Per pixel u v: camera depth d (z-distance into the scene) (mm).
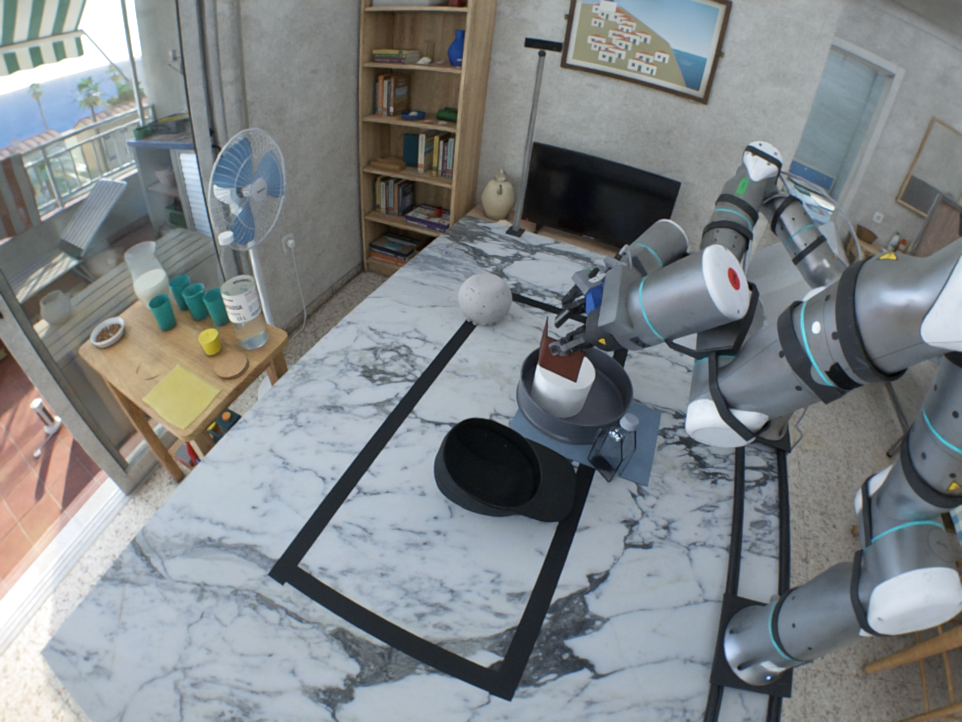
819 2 1146
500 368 1107
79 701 376
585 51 1710
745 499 871
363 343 1118
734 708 527
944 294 203
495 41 1819
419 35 1887
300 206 1920
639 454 943
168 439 1528
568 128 2000
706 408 492
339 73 1752
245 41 1184
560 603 684
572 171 1961
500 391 1049
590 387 977
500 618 655
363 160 2202
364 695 525
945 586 273
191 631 531
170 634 515
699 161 1852
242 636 552
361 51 1774
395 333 1160
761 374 407
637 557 759
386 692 535
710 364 508
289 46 1391
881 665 997
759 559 756
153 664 468
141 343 1007
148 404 861
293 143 1694
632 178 1873
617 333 593
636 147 1935
